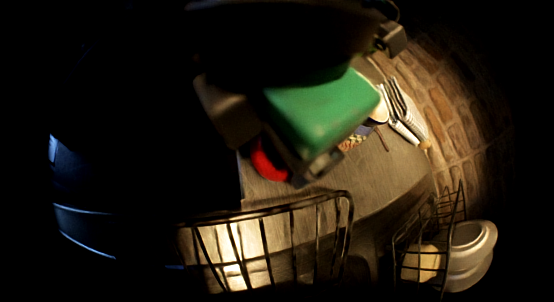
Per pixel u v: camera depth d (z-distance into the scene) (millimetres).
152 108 971
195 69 1277
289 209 111
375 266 158
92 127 410
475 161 161
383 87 326
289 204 113
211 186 947
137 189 723
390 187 226
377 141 258
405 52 327
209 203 901
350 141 148
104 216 73
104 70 343
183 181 889
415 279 112
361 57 467
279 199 161
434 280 104
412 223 220
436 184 324
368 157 231
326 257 147
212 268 88
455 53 125
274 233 146
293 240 112
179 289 76
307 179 73
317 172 61
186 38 1476
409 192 238
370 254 164
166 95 1063
